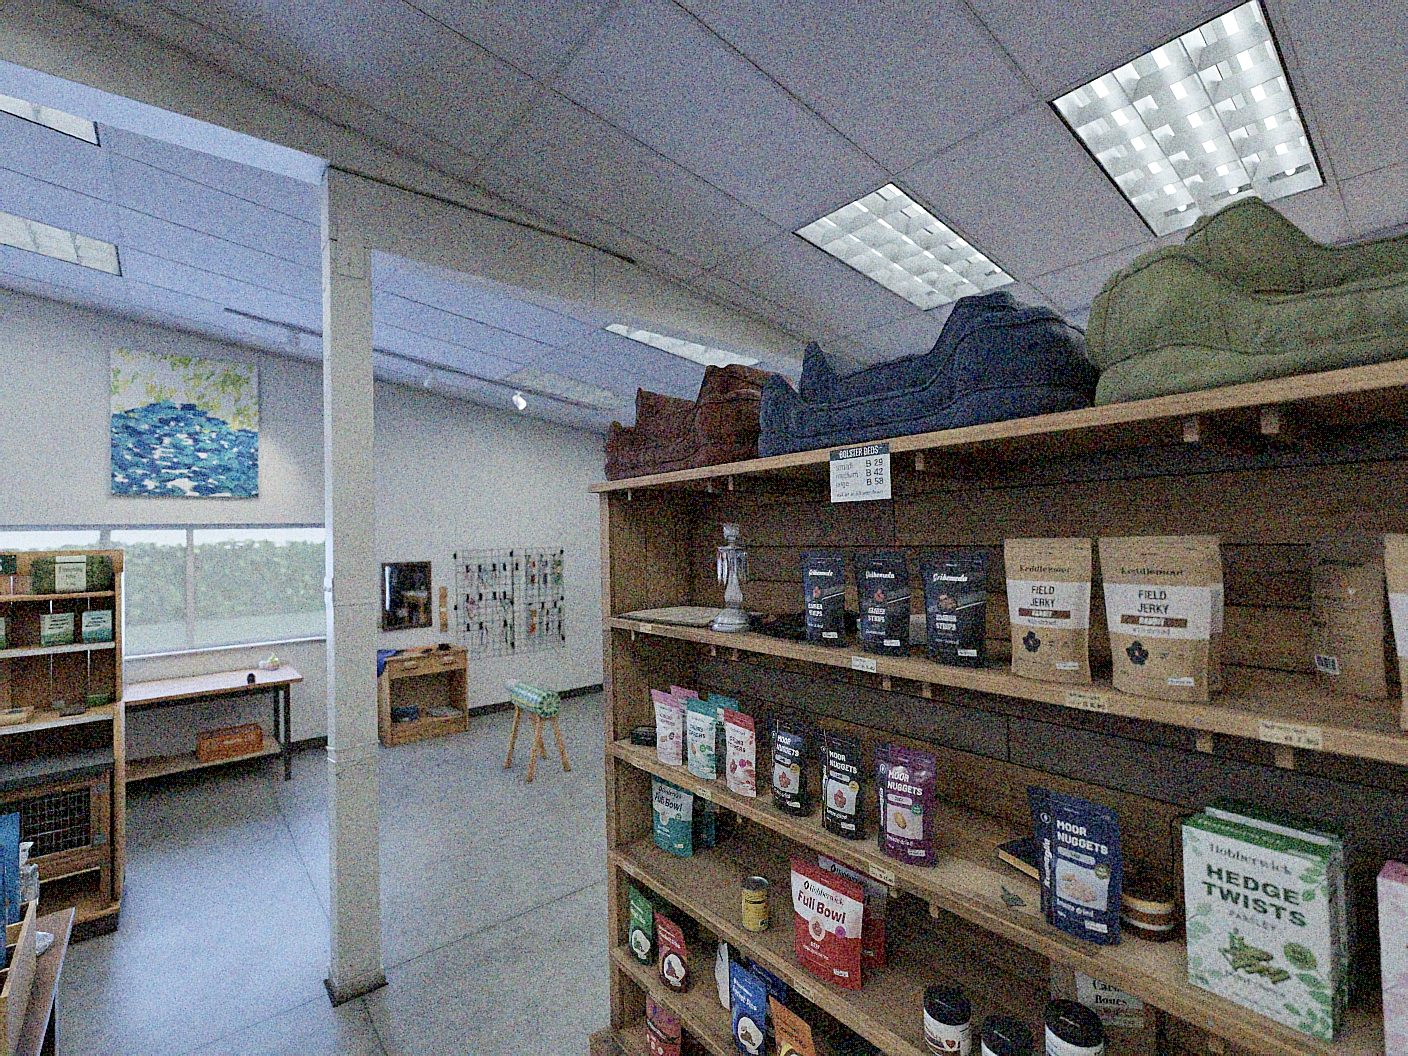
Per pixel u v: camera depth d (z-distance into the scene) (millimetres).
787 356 4438
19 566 3339
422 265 2948
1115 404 1013
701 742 1888
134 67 2271
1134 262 1030
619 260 3586
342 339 2697
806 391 1629
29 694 3351
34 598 3185
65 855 3032
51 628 3244
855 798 1482
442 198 2968
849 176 2762
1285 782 1168
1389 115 2225
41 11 2127
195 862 3802
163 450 5243
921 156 2605
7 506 4703
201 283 4371
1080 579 1122
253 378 5644
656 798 2260
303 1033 2449
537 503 7343
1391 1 1828
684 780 1880
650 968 2109
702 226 3224
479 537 6907
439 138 2719
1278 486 1173
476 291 4170
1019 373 1172
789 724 1653
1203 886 980
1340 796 1113
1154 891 1111
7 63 2085
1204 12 1904
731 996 1826
